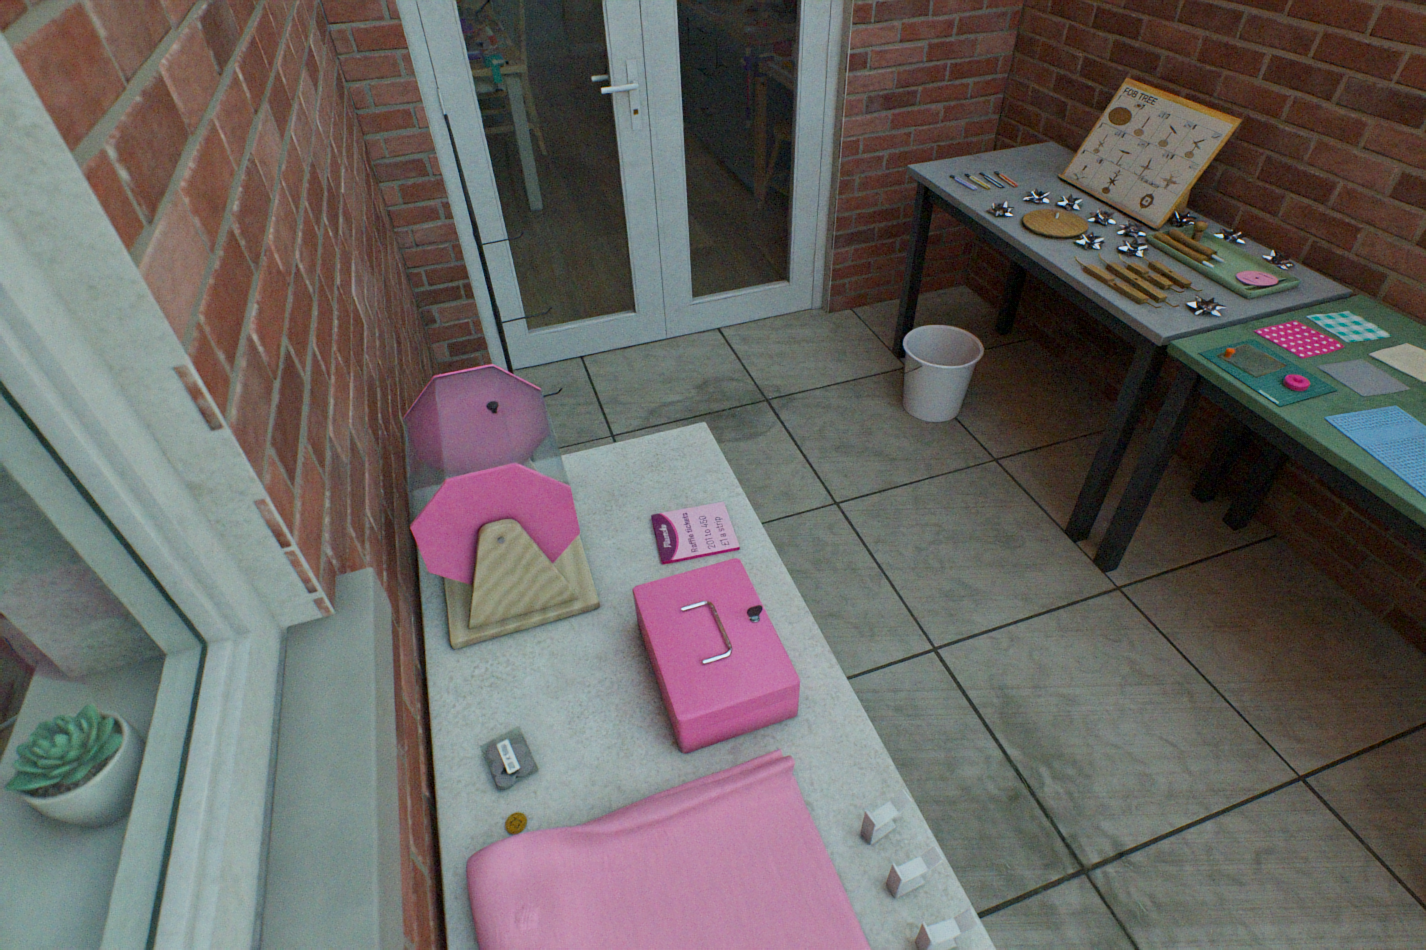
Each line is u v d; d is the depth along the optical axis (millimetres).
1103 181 2400
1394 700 1930
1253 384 1659
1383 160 1841
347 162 1850
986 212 2355
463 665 1200
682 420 2858
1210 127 2140
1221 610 2150
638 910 925
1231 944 1538
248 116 1019
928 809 1755
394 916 651
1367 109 1845
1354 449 1498
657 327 3219
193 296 668
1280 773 1797
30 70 492
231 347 730
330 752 716
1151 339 1848
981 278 3431
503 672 1189
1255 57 2065
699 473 1522
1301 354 1741
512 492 1101
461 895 949
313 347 1062
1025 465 2623
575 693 1158
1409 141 1780
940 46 2799
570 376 3089
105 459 587
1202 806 1745
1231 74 2141
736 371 3087
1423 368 1687
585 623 1255
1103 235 2218
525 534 1139
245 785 653
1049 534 2381
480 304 2896
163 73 739
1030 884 1631
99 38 610
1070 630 2113
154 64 722
